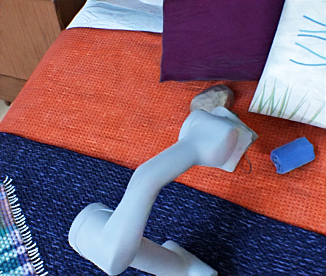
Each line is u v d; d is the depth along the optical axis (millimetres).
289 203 1218
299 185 1244
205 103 1338
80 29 1638
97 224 685
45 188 1286
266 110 1278
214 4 1342
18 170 1323
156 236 1187
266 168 1279
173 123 1387
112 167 1302
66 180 1293
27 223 1233
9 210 1248
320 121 1261
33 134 1405
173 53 1420
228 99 1351
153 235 1189
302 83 1238
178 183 1260
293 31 1241
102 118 1420
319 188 1235
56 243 1196
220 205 1215
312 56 1232
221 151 798
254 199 1231
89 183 1281
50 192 1278
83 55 1564
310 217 1192
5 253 1183
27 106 1467
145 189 696
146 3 1552
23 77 2095
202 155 783
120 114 1423
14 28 1894
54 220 1232
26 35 1900
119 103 1445
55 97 1473
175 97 1438
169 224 1202
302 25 1234
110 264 671
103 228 678
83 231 687
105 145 1367
